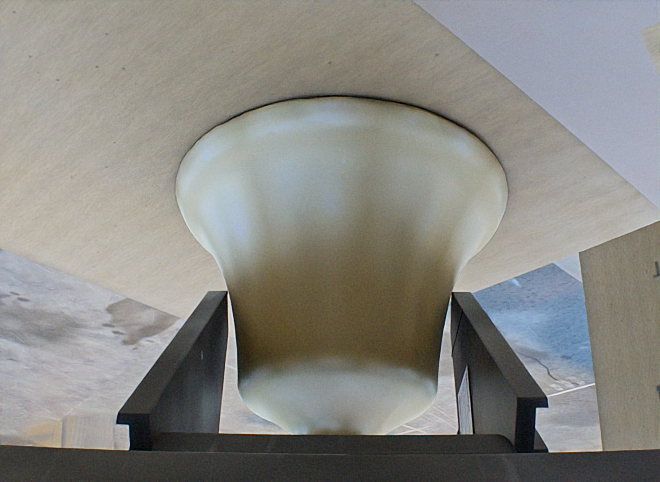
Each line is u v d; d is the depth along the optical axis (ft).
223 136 0.575
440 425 8.442
